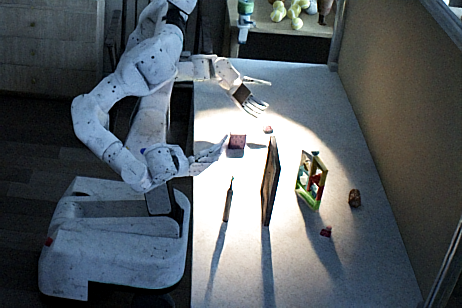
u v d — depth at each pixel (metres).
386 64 2.412
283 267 1.936
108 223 2.619
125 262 2.476
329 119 2.755
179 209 2.679
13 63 4.241
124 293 2.778
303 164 2.250
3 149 3.822
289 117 2.777
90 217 2.818
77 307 2.626
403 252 1.960
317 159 2.150
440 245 1.707
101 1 4.190
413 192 1.985
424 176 1.910
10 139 3.921
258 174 2.400
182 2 2.229
